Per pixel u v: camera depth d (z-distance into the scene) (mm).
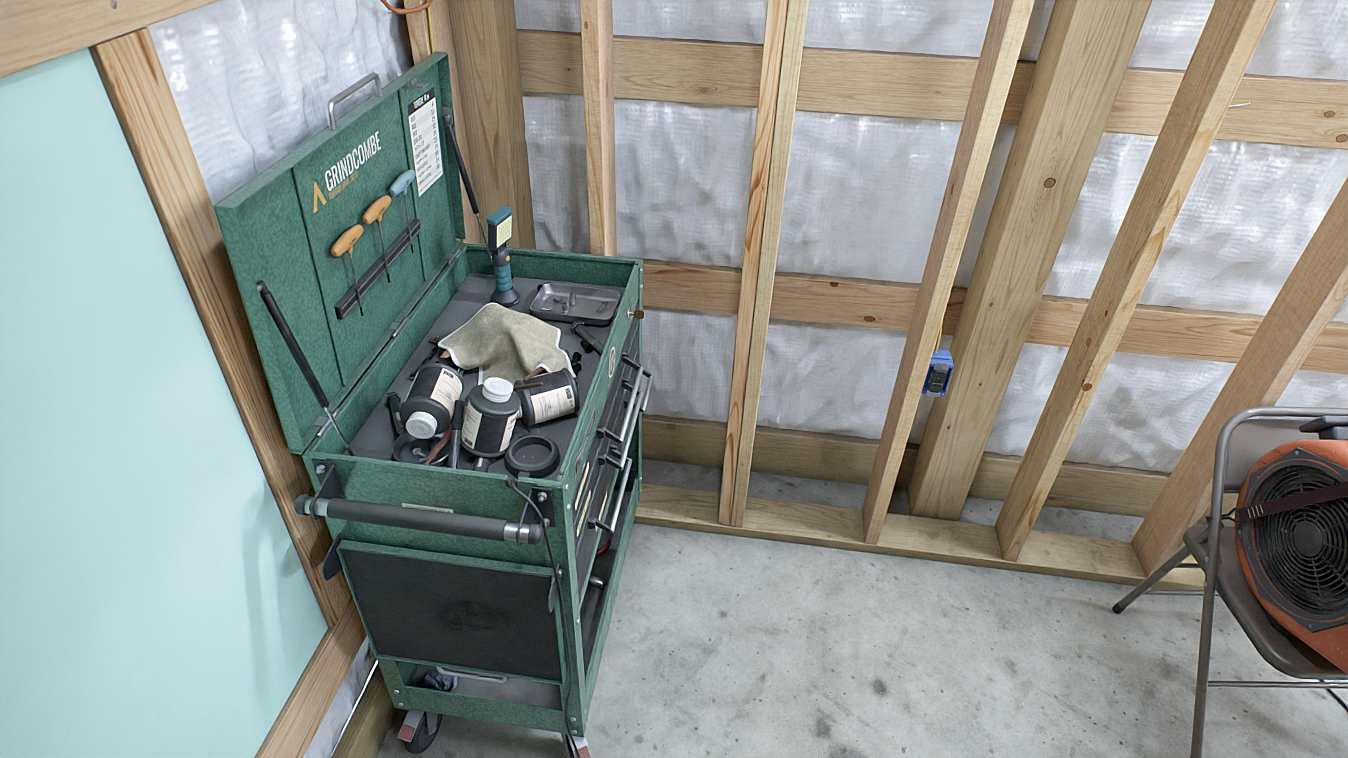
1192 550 1847
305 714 1466
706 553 2313
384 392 1511
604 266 1827
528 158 2034
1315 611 1538
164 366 1031
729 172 1992
